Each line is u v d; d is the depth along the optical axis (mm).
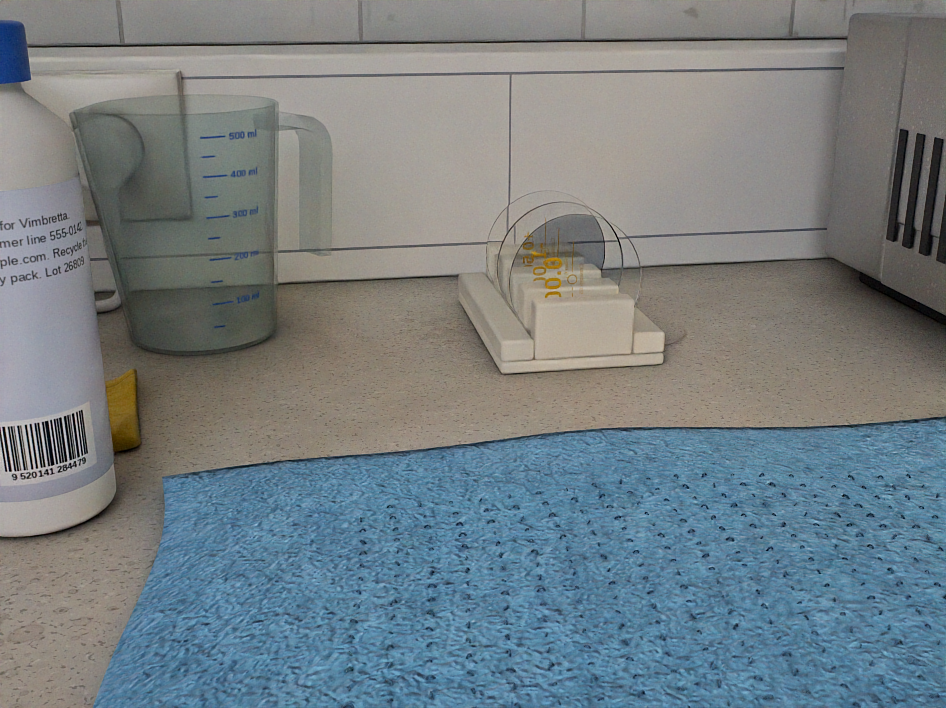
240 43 689
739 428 427
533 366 504
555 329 500
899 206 577
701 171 676
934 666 283
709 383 493
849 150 625
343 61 616
